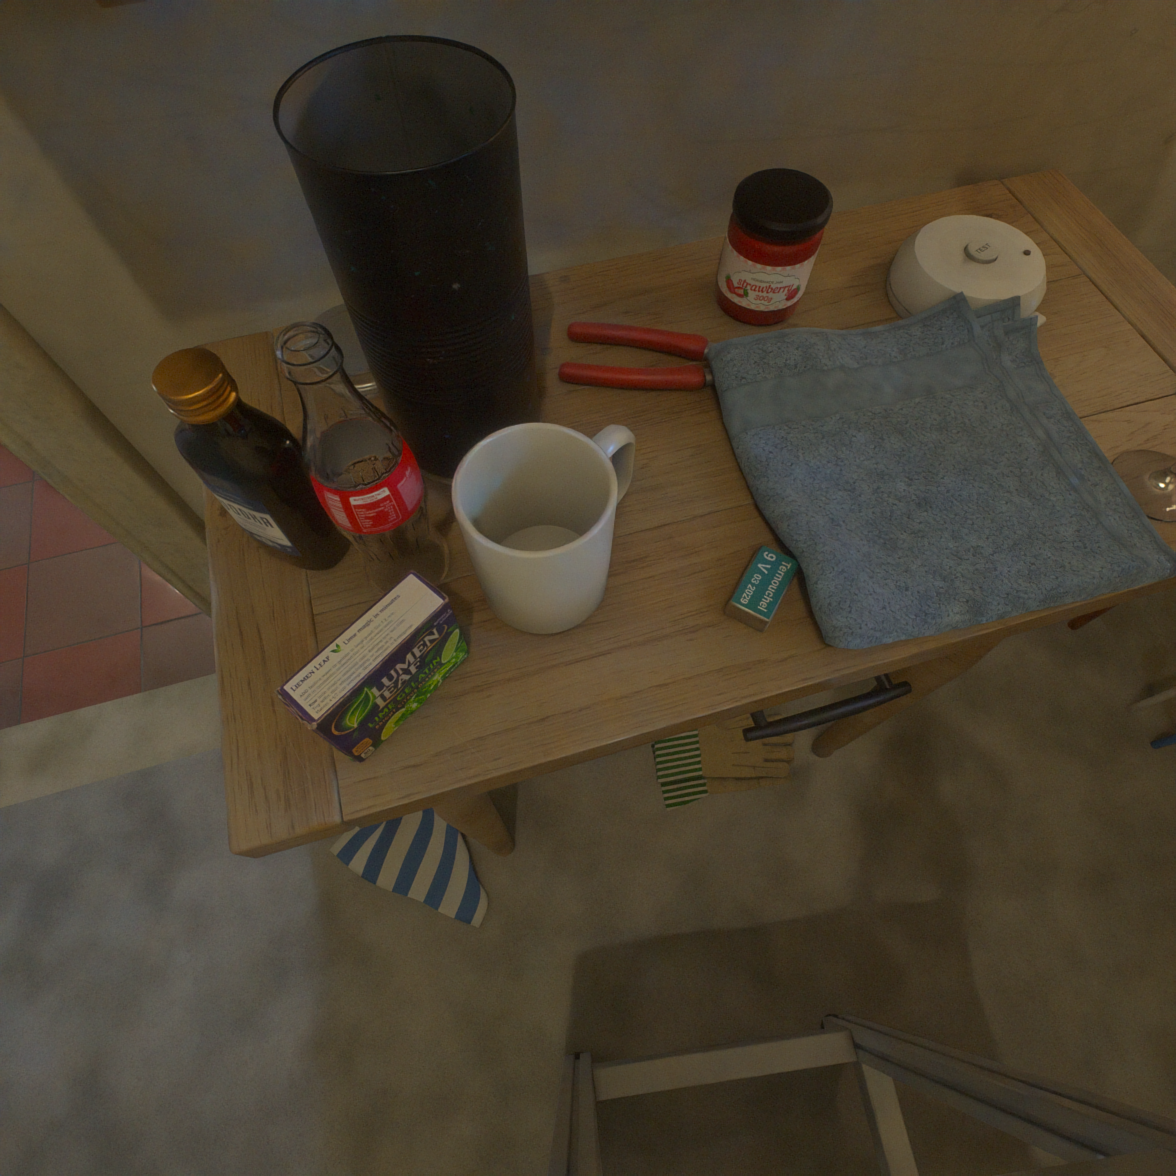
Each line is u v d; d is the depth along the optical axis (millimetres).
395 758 361
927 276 472
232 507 361
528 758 361
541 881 1100
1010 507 409
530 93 421
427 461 422
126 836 1134
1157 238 714
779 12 421
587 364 466
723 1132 956
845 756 1185
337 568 412
